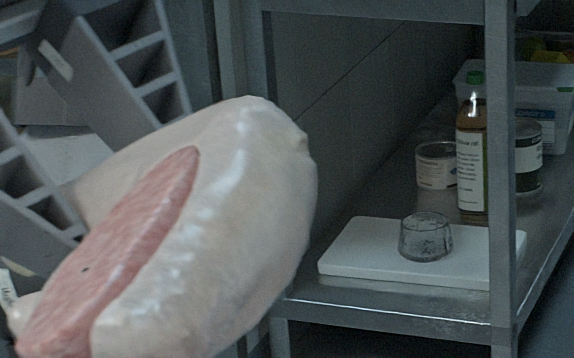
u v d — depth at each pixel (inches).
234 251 13.68
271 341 101.39
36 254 16.15
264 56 92.51
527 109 120.48
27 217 15.80
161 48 18.42
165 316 12.54
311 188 15.60
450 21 87.72
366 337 110.48
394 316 97.49
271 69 93.62
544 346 108.52
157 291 12.70
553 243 106.57
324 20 109.03
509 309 94.61
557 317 112.62
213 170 14.22
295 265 14.84
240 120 14.83
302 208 14.94
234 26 94.02
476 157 107.62
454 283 100.25
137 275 12.87
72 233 16.06
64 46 17.85
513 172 91.57
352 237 106.44
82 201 16.41
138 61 18.26
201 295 13.06
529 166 114.08
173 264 13.08
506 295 94.25
